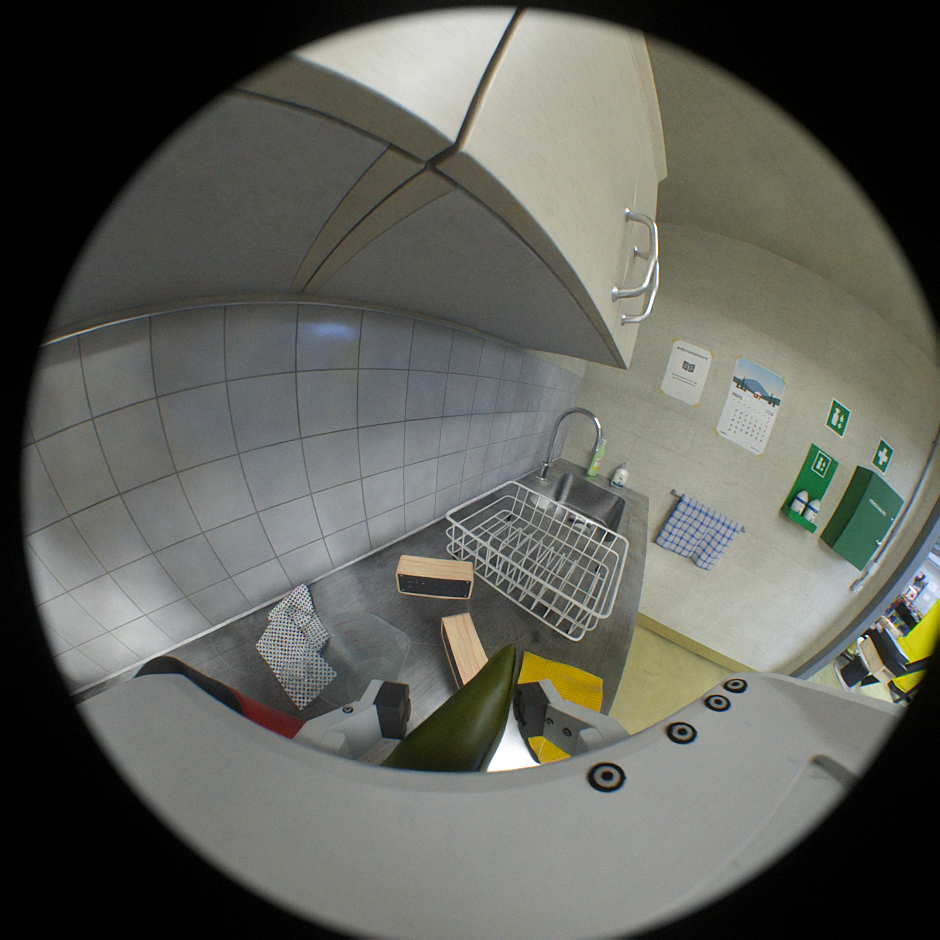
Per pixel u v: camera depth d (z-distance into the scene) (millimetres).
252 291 120
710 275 546
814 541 466
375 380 335
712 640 951
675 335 798
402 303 269
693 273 599
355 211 58
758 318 474
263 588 273
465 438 595
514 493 867
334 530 381
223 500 191
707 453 867
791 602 557
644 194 156
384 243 98
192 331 87
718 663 909
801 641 450
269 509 260
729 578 867
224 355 136
